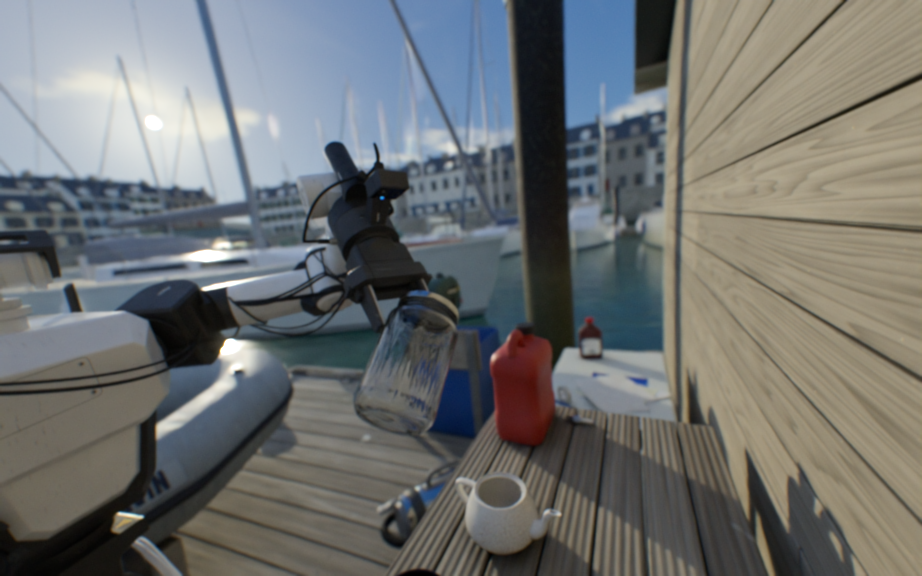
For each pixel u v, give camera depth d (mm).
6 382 456
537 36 2611
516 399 910
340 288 746
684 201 1911
